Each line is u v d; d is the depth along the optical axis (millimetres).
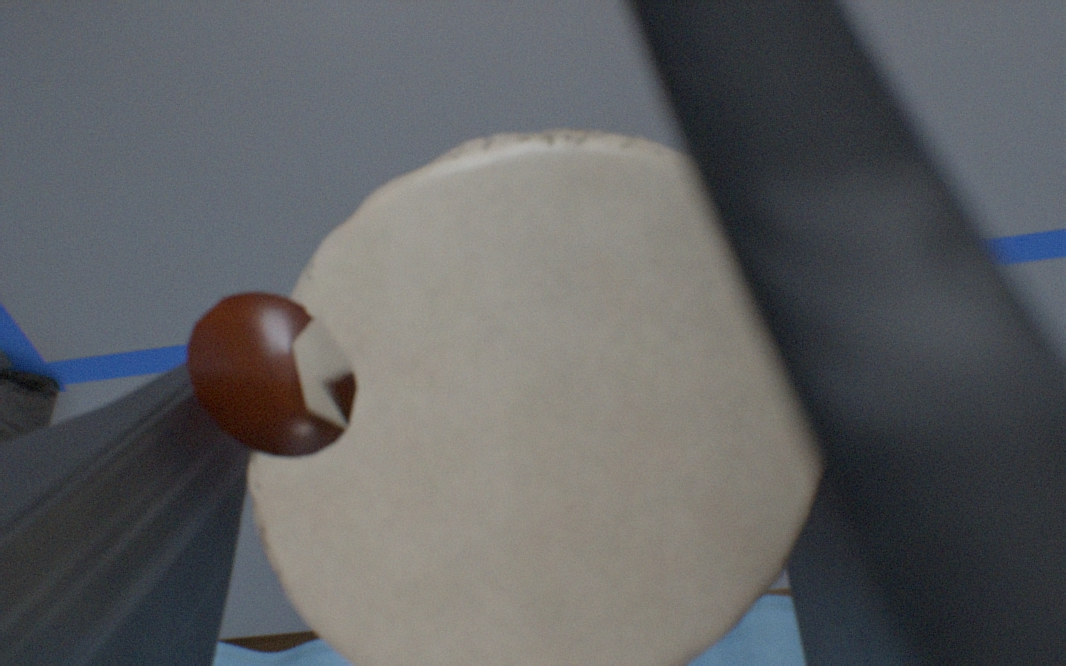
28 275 470
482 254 98
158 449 94
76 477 80
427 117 409
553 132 98
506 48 388
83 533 80
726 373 97
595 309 98
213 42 387
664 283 97
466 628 101
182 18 380
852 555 98
